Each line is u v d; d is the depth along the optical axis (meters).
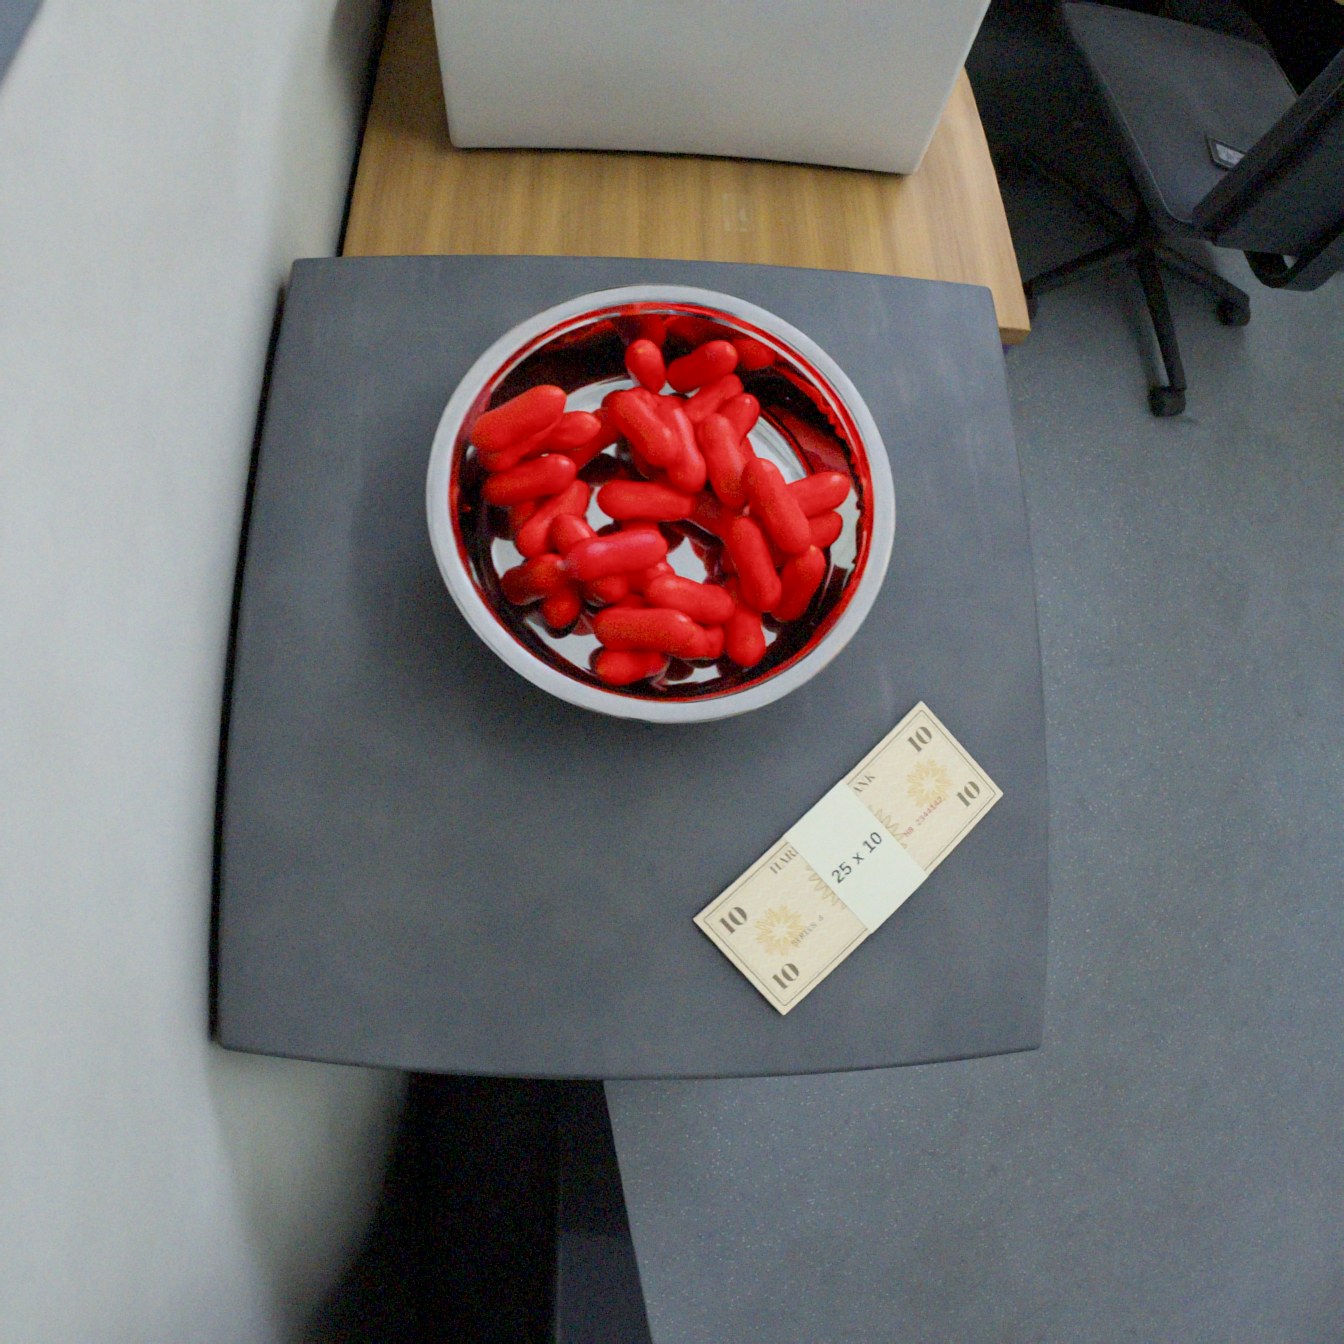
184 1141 0.407
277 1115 0.566
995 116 1.650
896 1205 1.139
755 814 0.479
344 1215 0.720
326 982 0.454
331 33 0.629
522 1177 1.158
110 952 0.356
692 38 0.590
